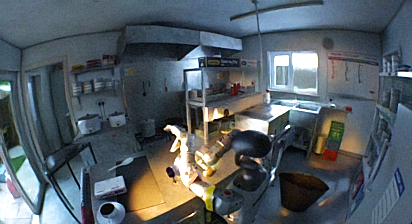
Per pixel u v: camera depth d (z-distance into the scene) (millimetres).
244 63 1497
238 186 467
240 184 458
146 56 2512
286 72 4786
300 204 1140
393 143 234
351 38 1431
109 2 1100
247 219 459
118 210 537
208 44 2419
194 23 2330
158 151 1173
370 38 1080
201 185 488
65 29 1271
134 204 605
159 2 1395
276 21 2032
